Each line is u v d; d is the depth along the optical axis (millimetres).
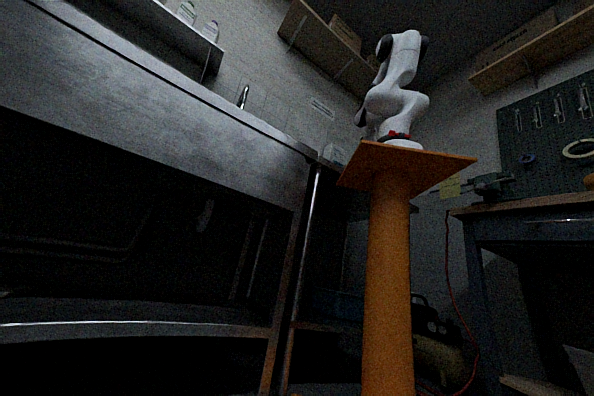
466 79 2158
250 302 1126
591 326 1224
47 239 903
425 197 2056
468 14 1940
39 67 573
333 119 2009
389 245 691
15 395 657
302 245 907
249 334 695
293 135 1719
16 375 740
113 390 689
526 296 1337
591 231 883
